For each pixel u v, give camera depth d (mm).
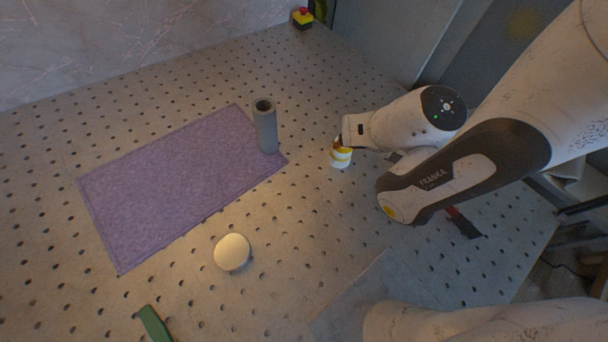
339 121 820
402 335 365
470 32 1404
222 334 487
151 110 763
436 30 1363
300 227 616
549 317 221
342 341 486
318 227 621
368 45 1805
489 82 1460
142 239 560
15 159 634
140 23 763
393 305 485
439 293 568
